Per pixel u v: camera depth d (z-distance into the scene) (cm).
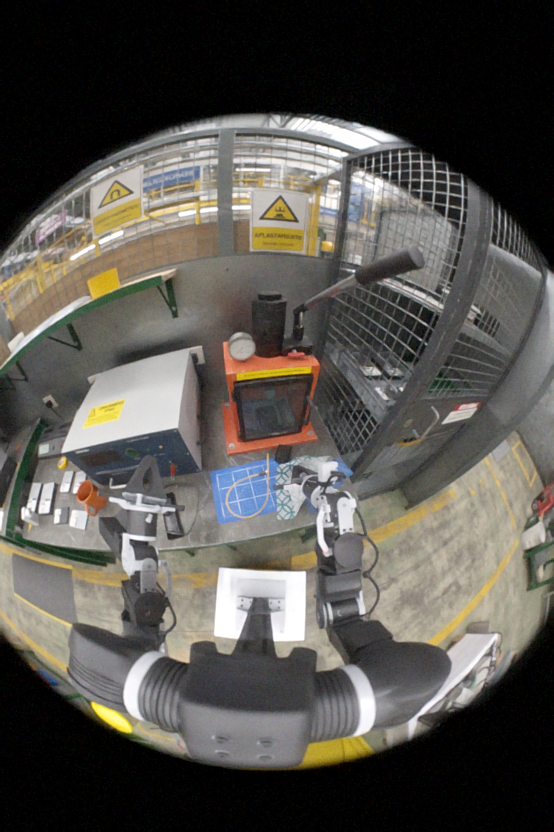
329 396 115.0
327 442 70.3
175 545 47.5
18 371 38.3
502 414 51.4
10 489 35.8
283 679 8.4
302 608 61.5
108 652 6.1
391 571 104.6
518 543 85.9
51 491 48.0
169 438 44.7
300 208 34.6
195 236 38.5
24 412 55.2
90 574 88.2
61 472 56.3
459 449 82.9
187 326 64.0
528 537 74.0
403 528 122.9
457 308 20.3
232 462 64.4
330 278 56.6
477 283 14.6
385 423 51.1
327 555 29.0
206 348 74.1
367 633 15.8
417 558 107.6
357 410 106.7
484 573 83.5
